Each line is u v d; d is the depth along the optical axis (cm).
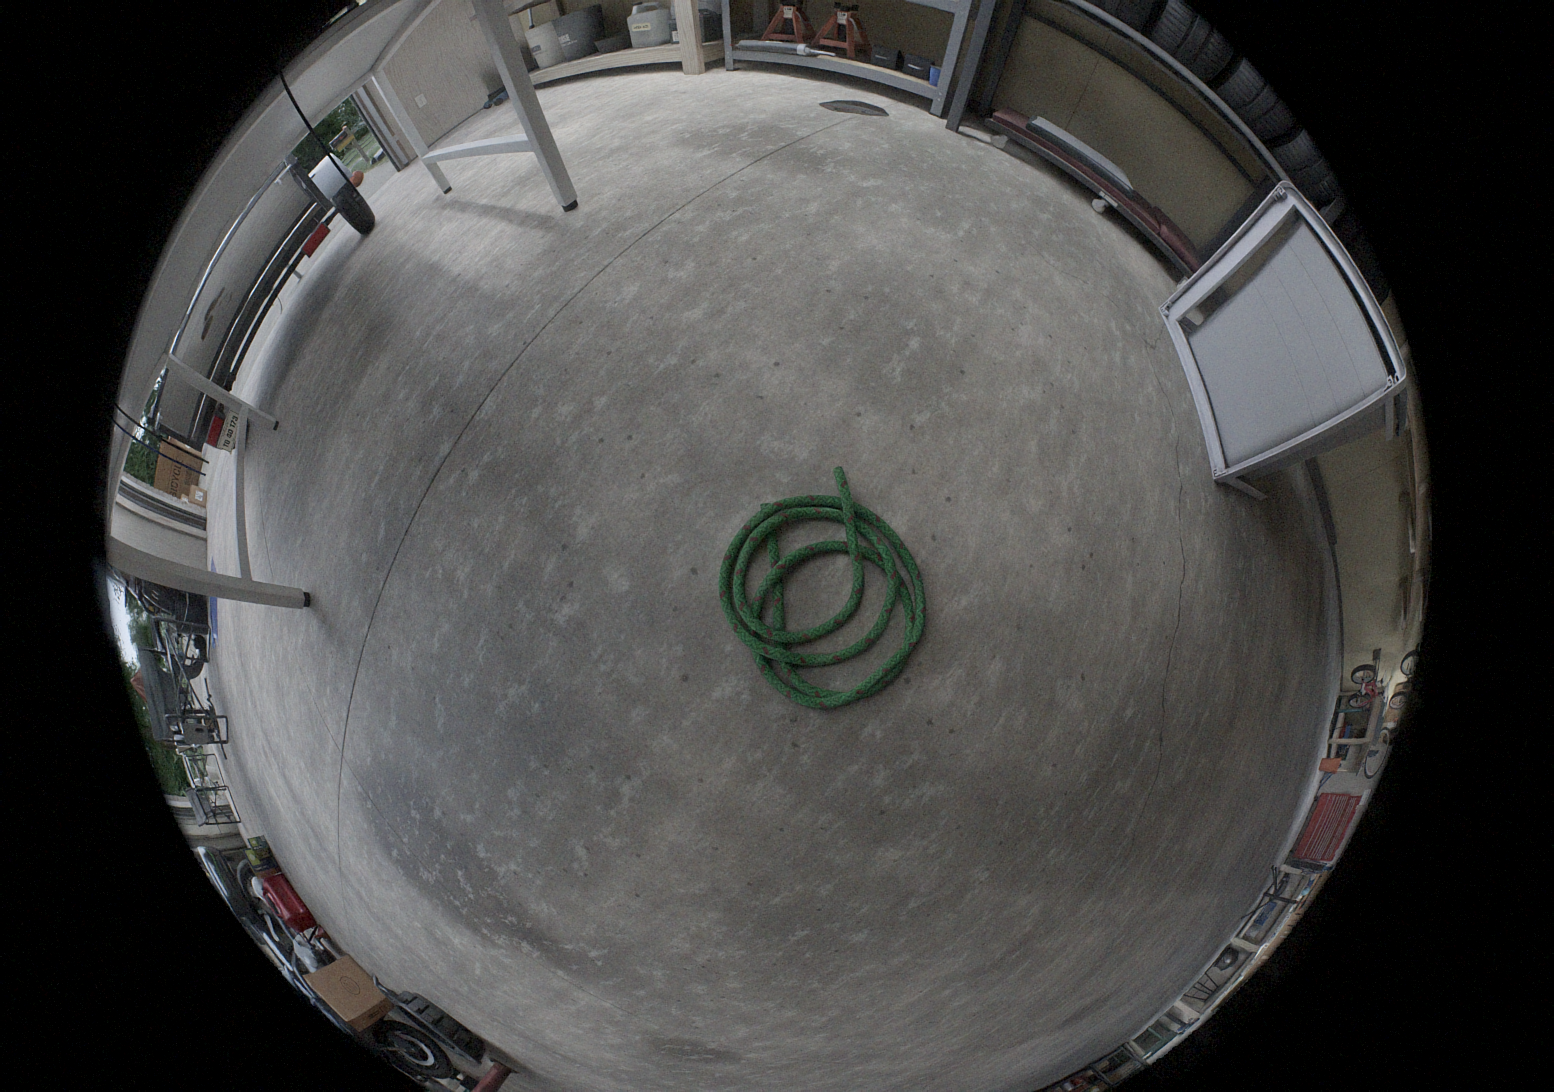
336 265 73.5
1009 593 43.5
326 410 52.3
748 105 71.1
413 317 55.6
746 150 62.9
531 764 39.2
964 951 30.3
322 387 54.3
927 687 41.5
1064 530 45.0
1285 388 22.1
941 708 40.9
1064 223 61.0
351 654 40.8
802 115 68.8
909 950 31.5
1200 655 39.5
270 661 37.7
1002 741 39.6
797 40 65.8
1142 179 54.6
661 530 45.4
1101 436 48.0
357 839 30.0
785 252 54.2
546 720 40.6
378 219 77.5
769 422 47.9
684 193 58.8
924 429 47.8
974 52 37.0
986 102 71.0
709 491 46.3
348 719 37.8
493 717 40.4
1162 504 45.7
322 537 45.4
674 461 47.0
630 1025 24.3
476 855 34.5
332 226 102.0
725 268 53.5
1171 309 52.6
